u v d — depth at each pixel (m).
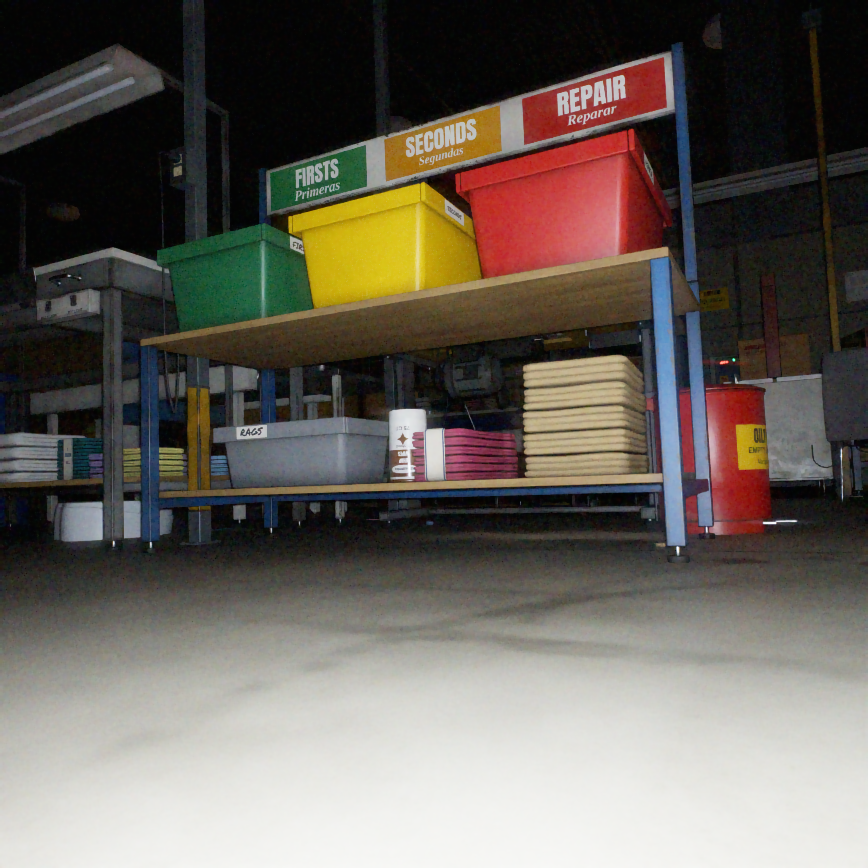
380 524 2.884
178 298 1.969
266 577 1.301
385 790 0.378
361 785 0.385
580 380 1.502
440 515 3.475
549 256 1.485
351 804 0.363
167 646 0.750
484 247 1.550
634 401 1.613
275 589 1.142
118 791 0.389
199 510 2.173
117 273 2.071
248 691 0.572
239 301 1.871
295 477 1.903
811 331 6.689
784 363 4.431
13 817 0.362
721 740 0.431
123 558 1.785
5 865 0.315
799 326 6.738
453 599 0.983
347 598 1.025
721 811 0.341
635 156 1.410
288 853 0.317
